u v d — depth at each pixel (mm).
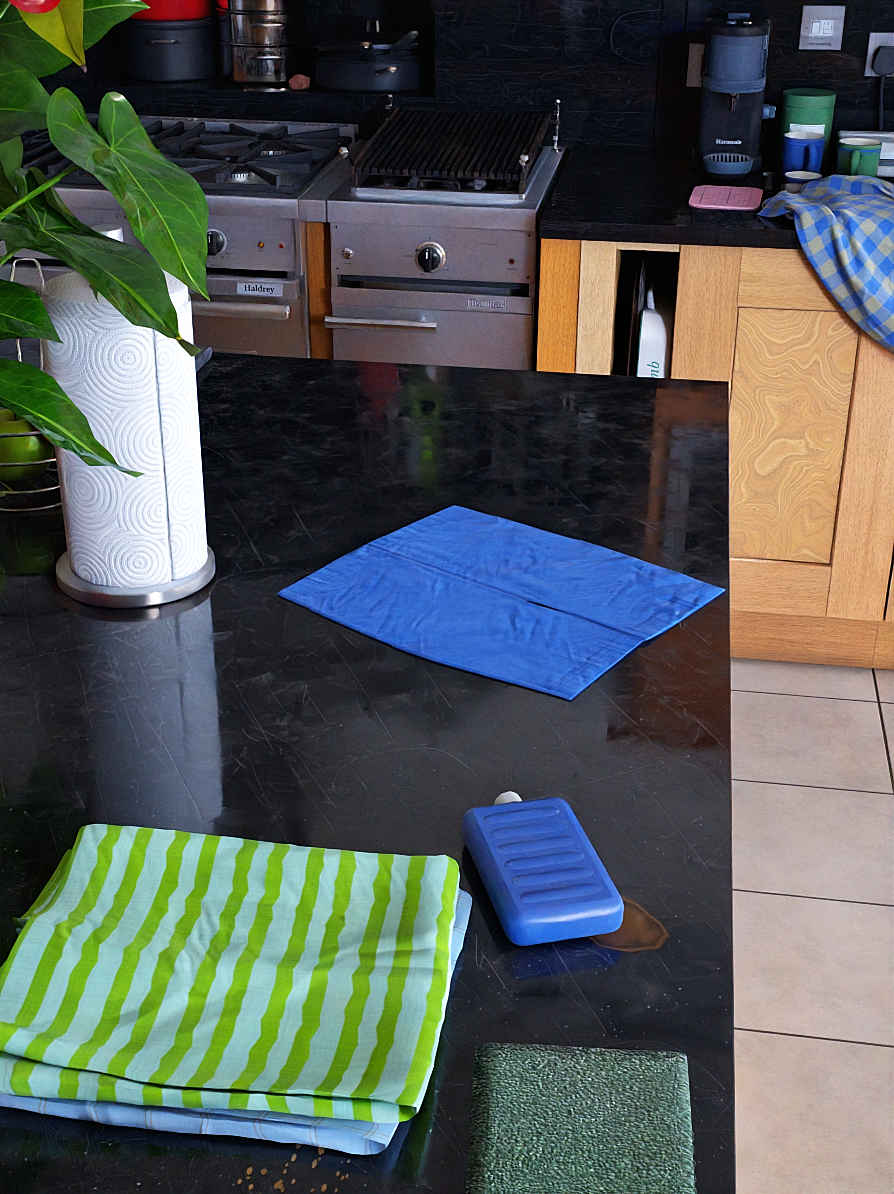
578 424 1927
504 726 1288
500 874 1064
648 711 1311
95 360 1382
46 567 1551
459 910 1052
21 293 1336
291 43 3617
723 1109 910
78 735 1270
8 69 1353
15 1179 861
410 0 3770
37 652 1394
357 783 1210
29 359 2079
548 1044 956
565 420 1939
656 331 3004
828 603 3157
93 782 1209
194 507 1485
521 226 2970
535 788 1206
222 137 3418
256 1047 927
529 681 1350
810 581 3143
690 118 3443
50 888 1070
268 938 1016
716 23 3140
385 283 3128
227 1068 910
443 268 3050
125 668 1370
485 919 1063
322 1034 938
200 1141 885
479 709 1312
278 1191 854
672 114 3445
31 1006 953
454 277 3054
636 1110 894
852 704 3146
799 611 3175
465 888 1093
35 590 1505
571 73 3440
